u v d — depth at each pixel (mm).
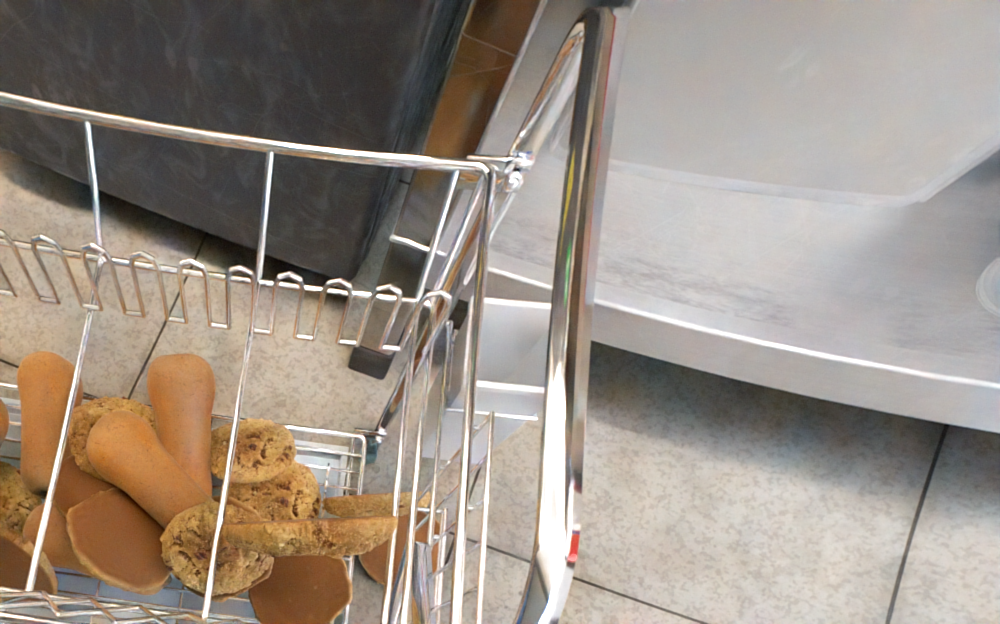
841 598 549
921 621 545
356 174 456
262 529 240
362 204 476
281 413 589
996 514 565
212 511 375
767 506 568
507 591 550
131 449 397
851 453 579
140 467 399
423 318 612
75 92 495
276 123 446
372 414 589
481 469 576
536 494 571
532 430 585
